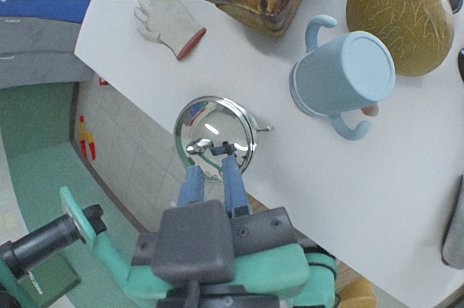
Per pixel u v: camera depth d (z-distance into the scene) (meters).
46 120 1.502
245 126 0.157
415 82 0.128
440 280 0.128
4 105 0.820
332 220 0.236
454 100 0.093
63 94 1.560
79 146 2.086
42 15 0.557
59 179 1.536
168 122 0.309
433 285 0.140
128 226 1.707
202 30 0.217
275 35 0.180
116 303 0.989
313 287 0.206
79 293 0.853
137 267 0.061
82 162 1.953
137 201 1.708
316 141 0.218
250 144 0.160
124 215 1.777
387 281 0.206
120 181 1.751
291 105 0.219
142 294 0.050
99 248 0.117
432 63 0.073
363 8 0.095
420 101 0.131
